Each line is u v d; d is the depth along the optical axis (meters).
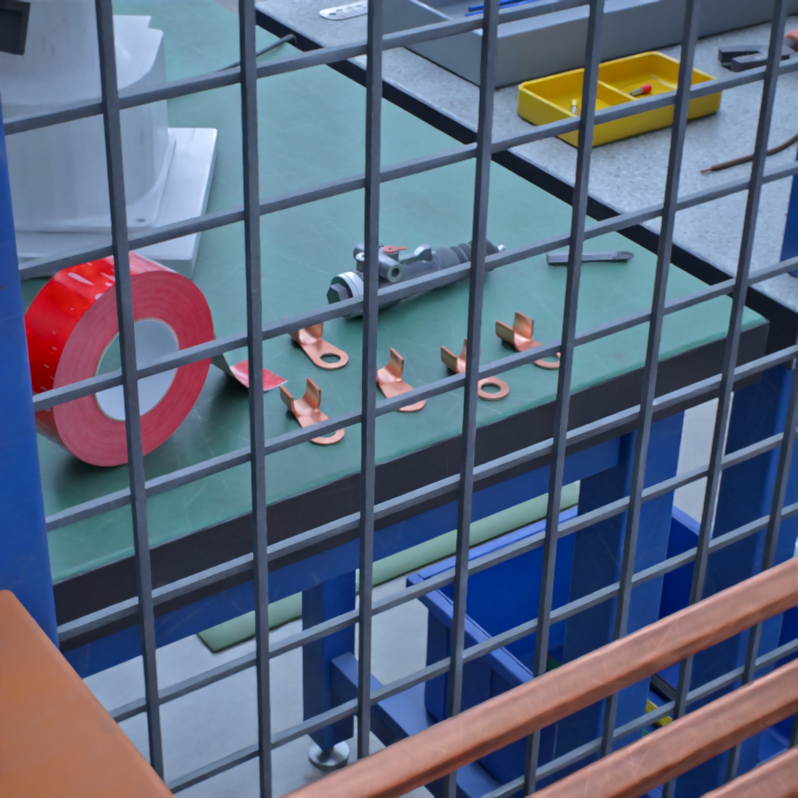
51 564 0.718
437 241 0.980
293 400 0.811
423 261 0.915
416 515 0.822
